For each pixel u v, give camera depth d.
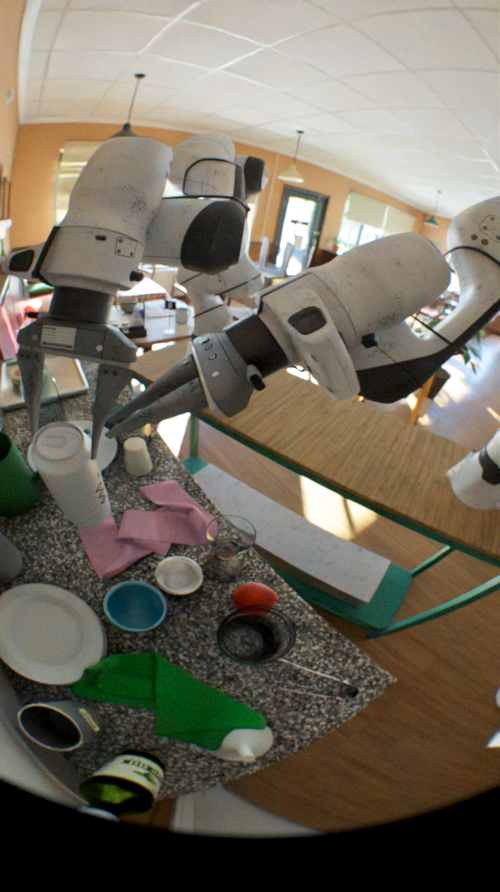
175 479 0.617
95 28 0.509
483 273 0.291
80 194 0.201
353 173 4.577
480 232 0.277
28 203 2.453
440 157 2.389
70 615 0.299
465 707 0.458
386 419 0.889
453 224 0.314
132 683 0.230
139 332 1.526
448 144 1.930
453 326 0.307
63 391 0.808
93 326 0.243
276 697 0.245
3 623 0.237
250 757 0.102
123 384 0.259
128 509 0.528
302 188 4.420
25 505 0.451
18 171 2.125
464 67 0.639
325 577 0.997
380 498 0.612
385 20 0.447
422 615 0.689
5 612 0.255
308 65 1.116
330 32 0.670
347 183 4.851
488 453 0.576
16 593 0.291
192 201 0.291
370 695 0.240
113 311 1.849
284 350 0.242
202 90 1.683
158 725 0.169
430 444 0.803
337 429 0.817
